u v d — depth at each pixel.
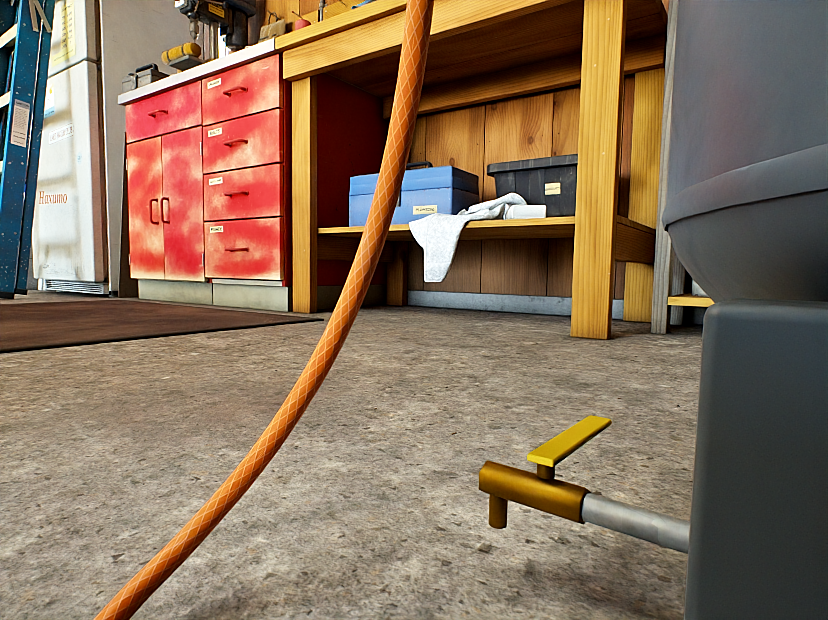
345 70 1.897
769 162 0.105
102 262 2.454
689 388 0.718
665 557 0.290
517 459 0.437
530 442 0.481
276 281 1.858
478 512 0.340
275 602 0.245
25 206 2.288
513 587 0.260
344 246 1.992
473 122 2.039
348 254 2.013
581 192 1.233
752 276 0.124
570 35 1.588
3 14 2.536
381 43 1.500
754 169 0.109
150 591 0.217
